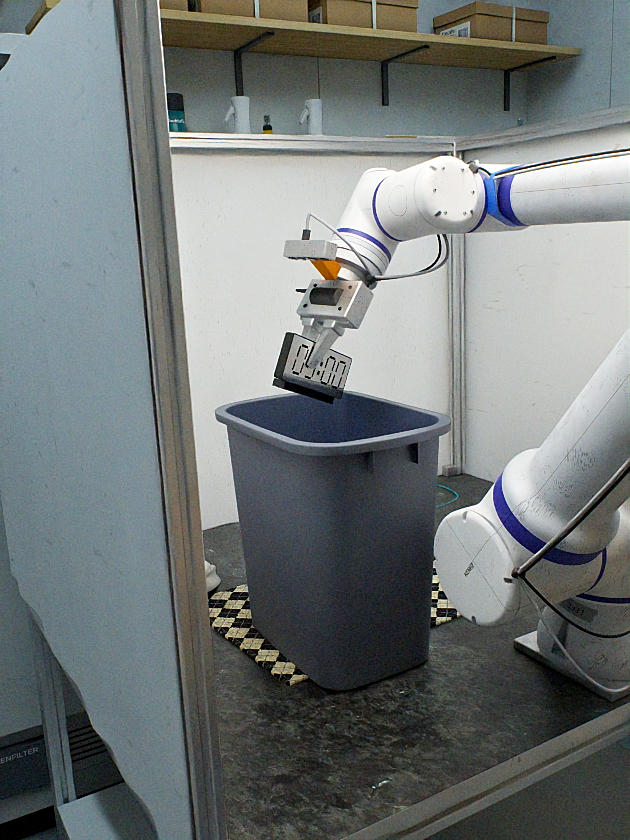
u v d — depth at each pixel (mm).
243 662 1278
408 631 1207
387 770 1003
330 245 1151
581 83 2767
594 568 1078
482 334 2084
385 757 1028
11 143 1037
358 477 1093
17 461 1413
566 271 1814
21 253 1090
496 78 2912
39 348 1082
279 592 1245
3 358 1370
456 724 1090
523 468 1005
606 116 1626
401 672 1226
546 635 1222
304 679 1219
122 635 925
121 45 650
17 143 1004
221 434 1868
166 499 723
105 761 2017
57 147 830
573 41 2770
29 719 1870
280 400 1404
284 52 2477
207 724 780
